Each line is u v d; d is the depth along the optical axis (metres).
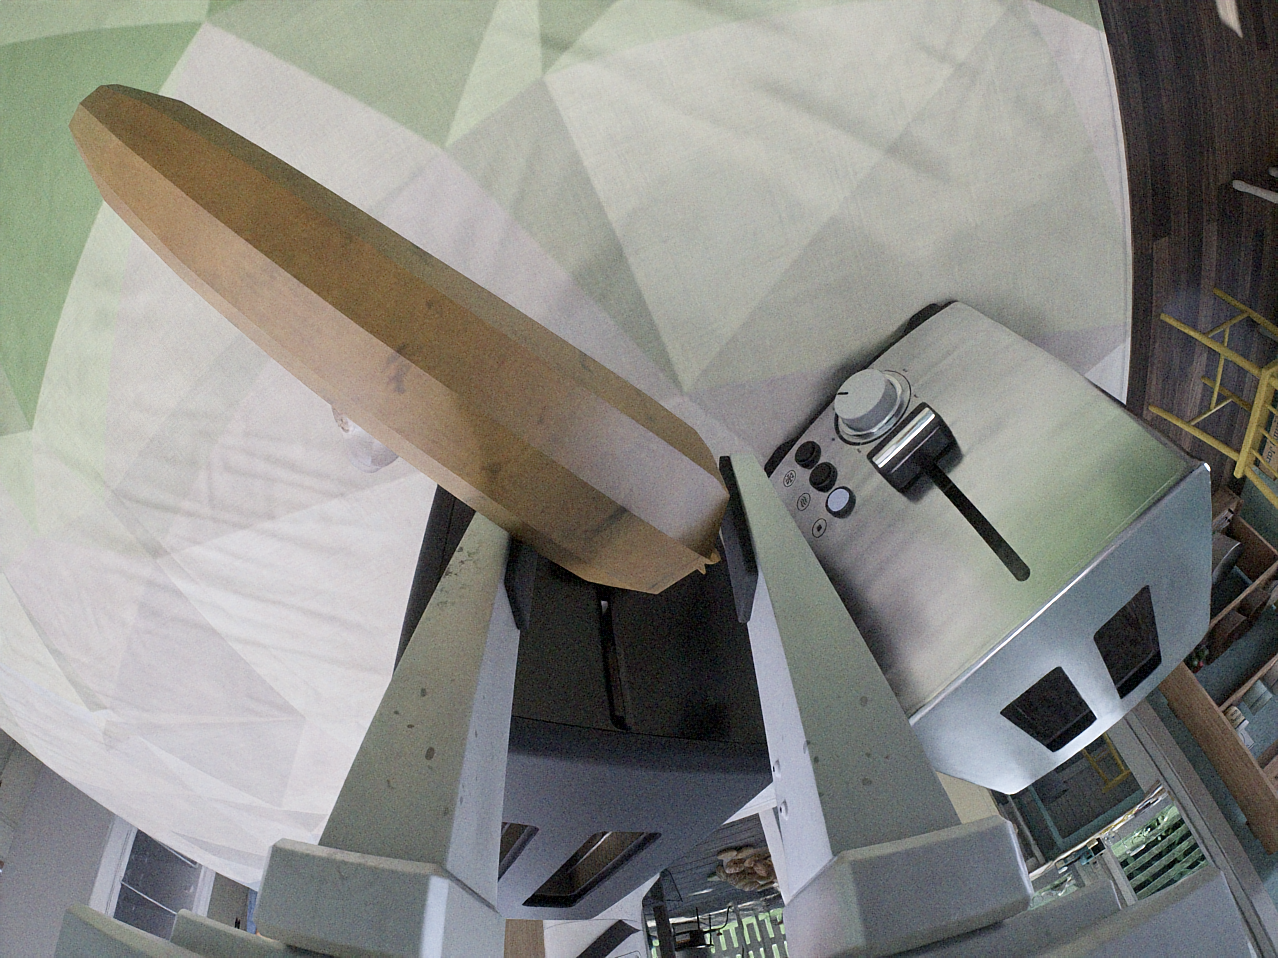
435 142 0.244
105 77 0.171
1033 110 0.261
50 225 0.203
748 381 0.344
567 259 0.289
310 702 0.457
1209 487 0.164
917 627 0.225
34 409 0.260
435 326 0.066
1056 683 0.320
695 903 3.587
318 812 0.588
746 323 0.323
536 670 0.215
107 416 0.280
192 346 0.272
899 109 0.260
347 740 0.496
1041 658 0.201
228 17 0.179
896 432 0.267
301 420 0.312
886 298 0.325
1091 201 0.297
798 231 0.296
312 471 0.332
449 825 0.052
